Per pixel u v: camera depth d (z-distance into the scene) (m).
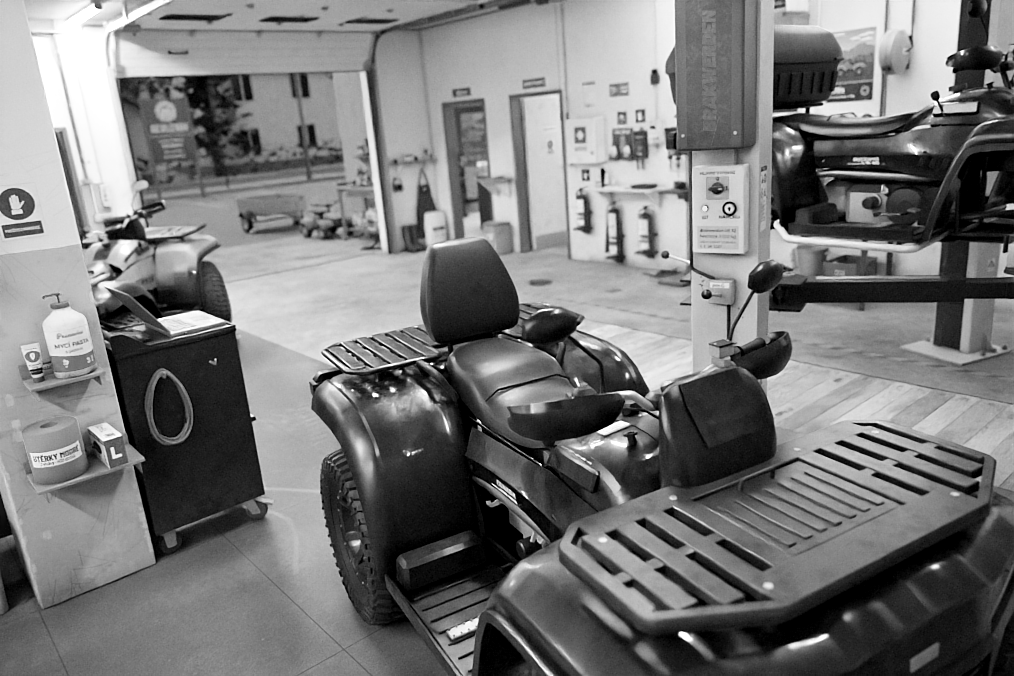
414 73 11.051
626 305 7.244
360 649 2.754
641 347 5.951
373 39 10.211
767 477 1.768
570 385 2.705
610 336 6.304
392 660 2.684
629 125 8.552
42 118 2.862
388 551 2.504
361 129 12.841
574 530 1.598
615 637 1.401
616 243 8.950
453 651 2.155
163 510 3.399
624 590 1.387
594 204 9.241
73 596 3.207
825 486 1.707
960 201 3.677
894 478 1.712
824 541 1.499
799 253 6.903
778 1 6.449
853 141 3.963
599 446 1.951
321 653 2.749
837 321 6.209
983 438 3.988
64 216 2.961
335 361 2.844
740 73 2.739
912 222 3.861
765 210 3.138
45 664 2.809
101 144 8.536
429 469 2.557
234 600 3.107
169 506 3.414
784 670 1.305
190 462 3.445
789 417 4.441
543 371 2.706
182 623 2.985
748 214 3.043
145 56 8.527
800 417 4.429
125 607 3.119
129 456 3.111
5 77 2.767
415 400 2.663
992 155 3.457
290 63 9.697
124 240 6.322
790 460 1.831
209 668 2.718
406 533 2.523
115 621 3.031
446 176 11.359
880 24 6.329
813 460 1.820
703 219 3.072
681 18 2.790
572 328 1.740
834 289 3.321
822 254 6.816
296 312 8.038
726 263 3.163
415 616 2.255
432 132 11.359
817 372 5.117
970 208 4.022
